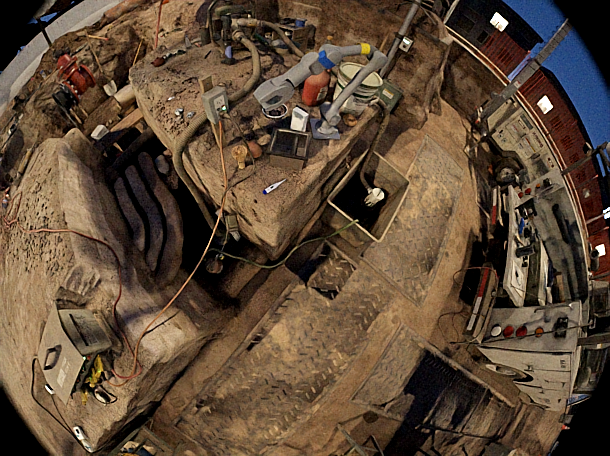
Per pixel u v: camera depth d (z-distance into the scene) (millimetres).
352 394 1265
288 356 1321
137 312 620
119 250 790
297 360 1319
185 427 929
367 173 1784
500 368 1042
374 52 531
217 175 778
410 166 2104
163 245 1036
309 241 1626
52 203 458
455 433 1060
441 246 1827
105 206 897
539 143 1422
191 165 864
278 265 1547
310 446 1034
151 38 1543
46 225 408
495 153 2940
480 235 2015
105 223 821
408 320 1538
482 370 1407
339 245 1670
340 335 1427
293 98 996
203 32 910
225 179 756
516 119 1581
